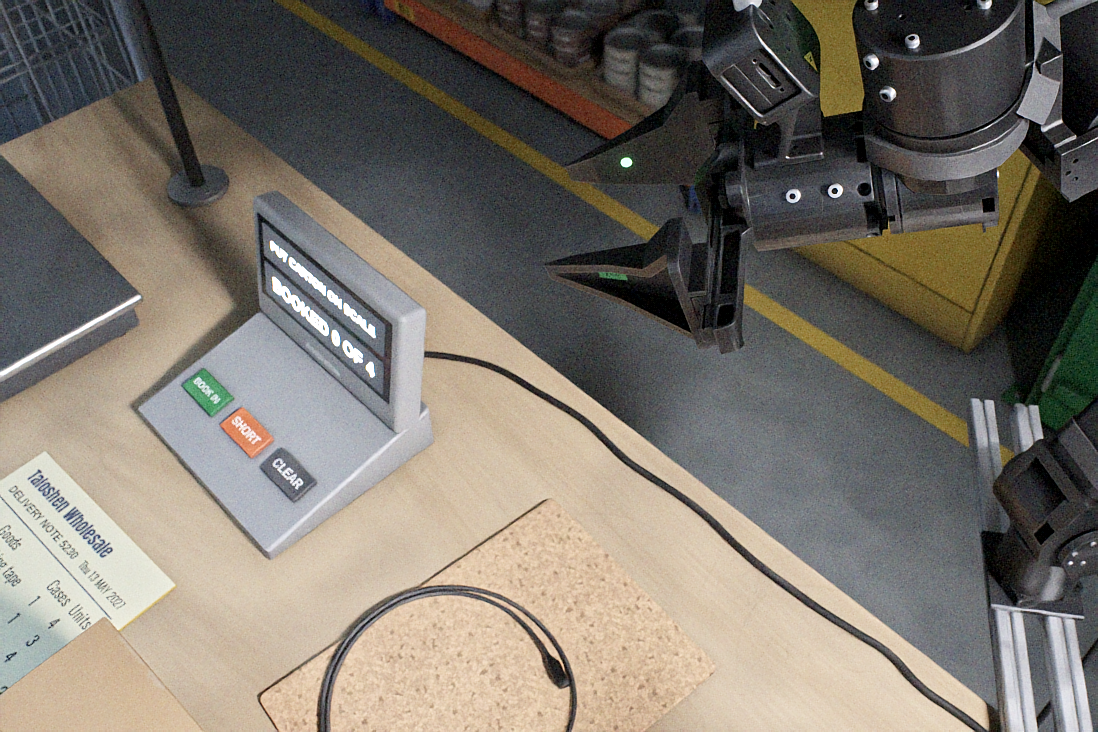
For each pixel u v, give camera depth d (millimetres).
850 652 826
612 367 2173
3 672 829
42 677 668
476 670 819
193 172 1198
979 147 420
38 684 665
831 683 810
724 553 888
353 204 2537
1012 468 755
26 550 903
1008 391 2098
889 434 2042
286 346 1000
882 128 433
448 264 2390
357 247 1152
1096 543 723
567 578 871
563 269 506
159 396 991
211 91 2866
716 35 419
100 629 689
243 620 857
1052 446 733
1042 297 2276
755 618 847
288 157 2665
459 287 2340
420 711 799
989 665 1726
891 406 2088
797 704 799
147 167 1254
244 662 833
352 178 2603
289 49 2995
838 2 1942
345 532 910
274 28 3071
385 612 850
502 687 810
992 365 2152
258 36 3044
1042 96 418
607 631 839
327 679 813
